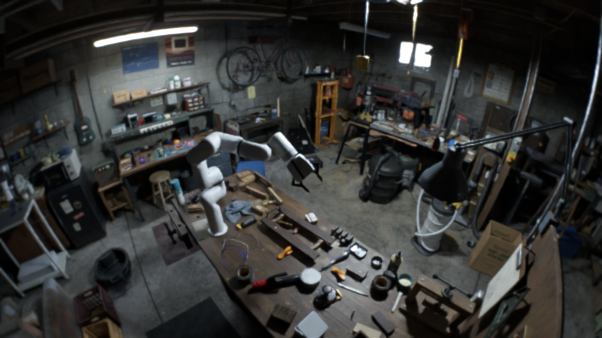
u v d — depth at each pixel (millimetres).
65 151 1699
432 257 2231
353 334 842
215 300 1749
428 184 599
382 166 2809
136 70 2266
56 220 1629
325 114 4464
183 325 1479
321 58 4550
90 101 1955
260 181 1883
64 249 1649
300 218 1448
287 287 1058
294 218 1446
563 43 1108
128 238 2218
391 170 2766
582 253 1804
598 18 372
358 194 3269
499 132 2064
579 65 800
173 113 2754
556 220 475
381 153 4165
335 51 4757
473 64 3395
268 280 1028
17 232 1157
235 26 2995
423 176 632
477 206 2431
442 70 3875
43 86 1233
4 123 1051
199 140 2939
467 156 2444
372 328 863
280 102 4272
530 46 2001
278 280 1054
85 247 1934
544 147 2859
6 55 442
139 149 2644
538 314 310
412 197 3224
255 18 2026
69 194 1672
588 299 1162
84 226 1887
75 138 1941
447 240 2442
